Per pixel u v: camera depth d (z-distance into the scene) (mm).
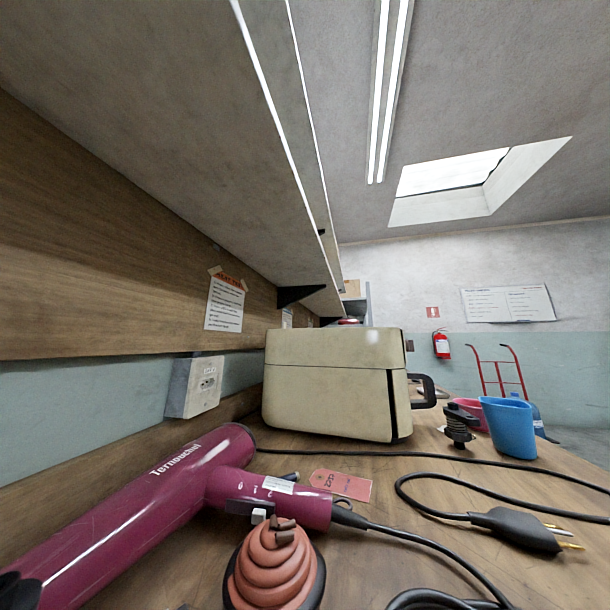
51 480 180
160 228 297
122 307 243
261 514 177
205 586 145
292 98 360
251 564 123
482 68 1166
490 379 2331
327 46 1082
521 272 2554
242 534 184
